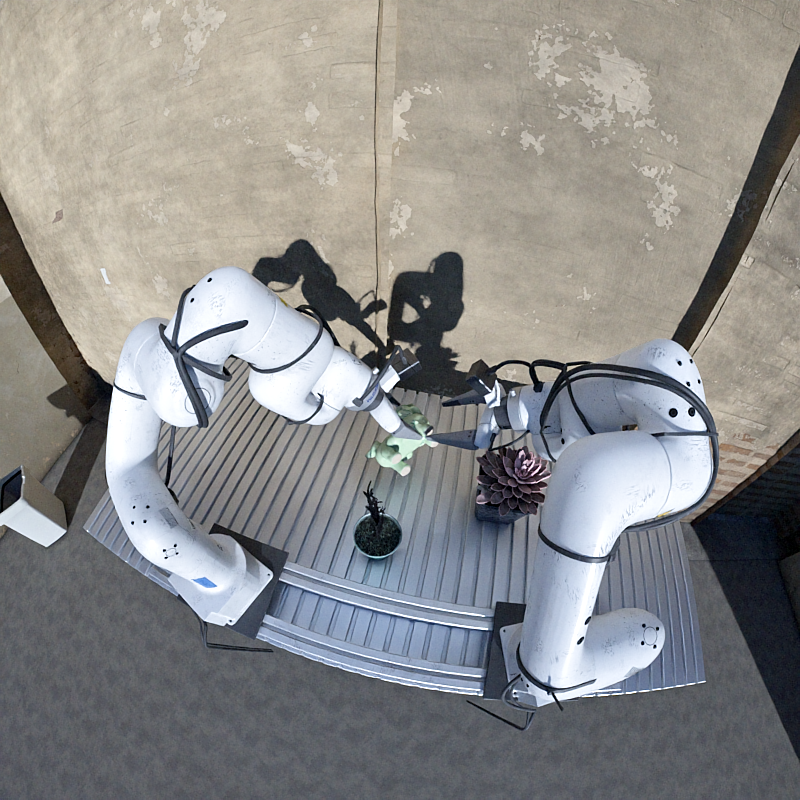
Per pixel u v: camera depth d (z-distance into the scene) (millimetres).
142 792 401
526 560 570
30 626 682
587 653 194
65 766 360
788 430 690
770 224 363
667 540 565
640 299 705
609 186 541
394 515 637
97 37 319
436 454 752
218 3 311
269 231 769
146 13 301
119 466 307
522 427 468
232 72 445
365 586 494
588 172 538
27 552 922
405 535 606
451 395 1152
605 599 485
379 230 715
